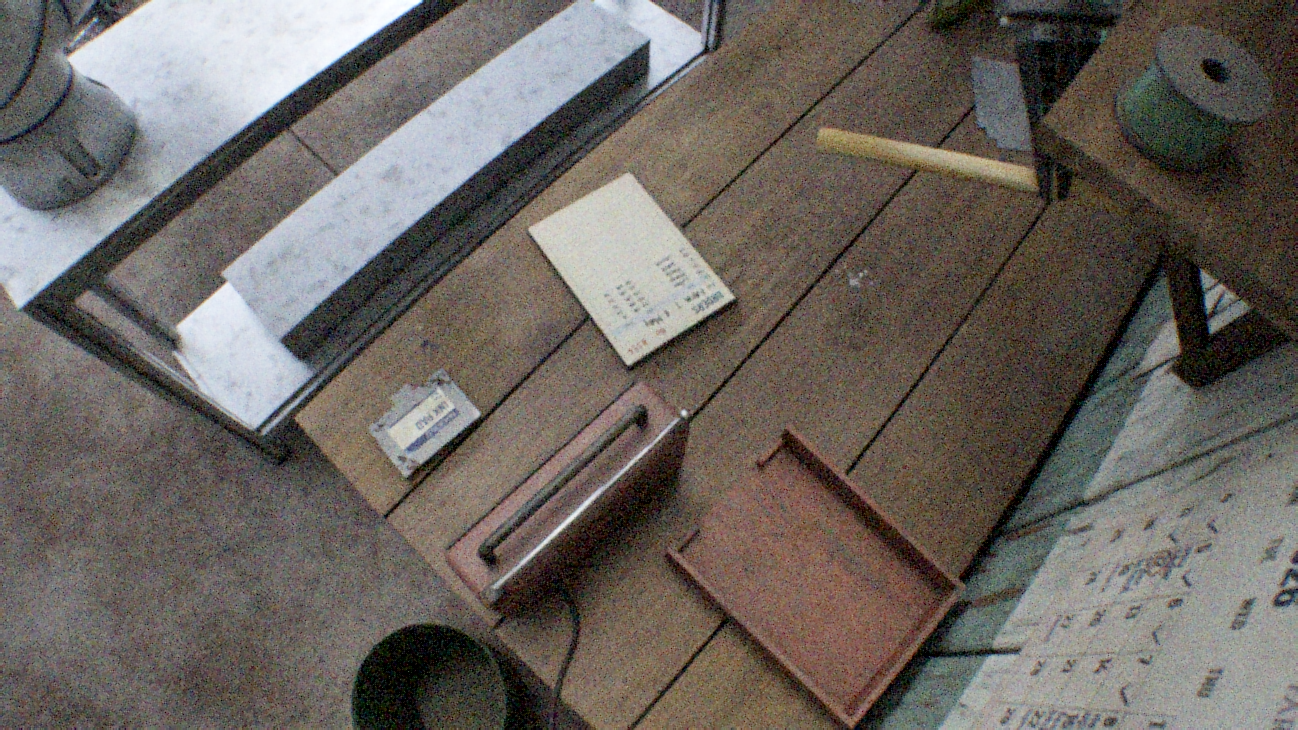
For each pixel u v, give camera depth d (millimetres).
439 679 1350
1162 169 374
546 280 832
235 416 1311
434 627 1155
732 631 691
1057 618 466
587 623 691
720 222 868
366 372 784
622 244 838
